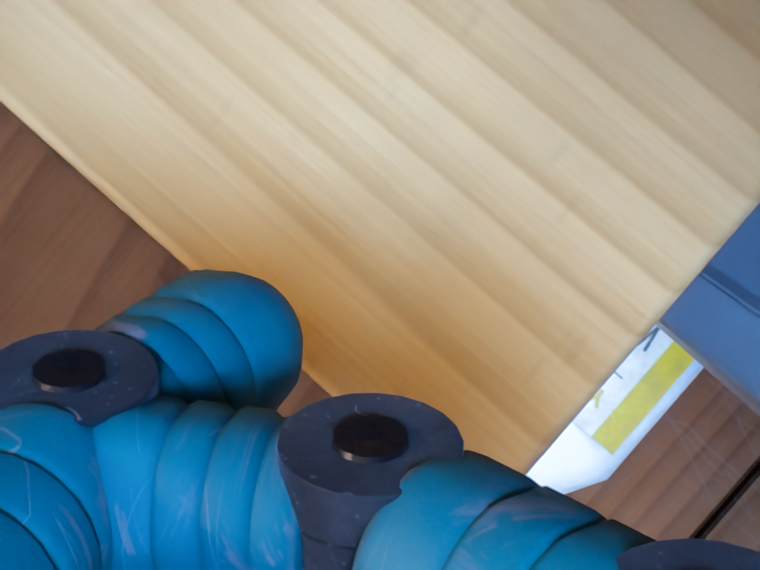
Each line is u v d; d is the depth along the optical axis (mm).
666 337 474
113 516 171
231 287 195
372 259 277
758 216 366
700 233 272
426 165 277
